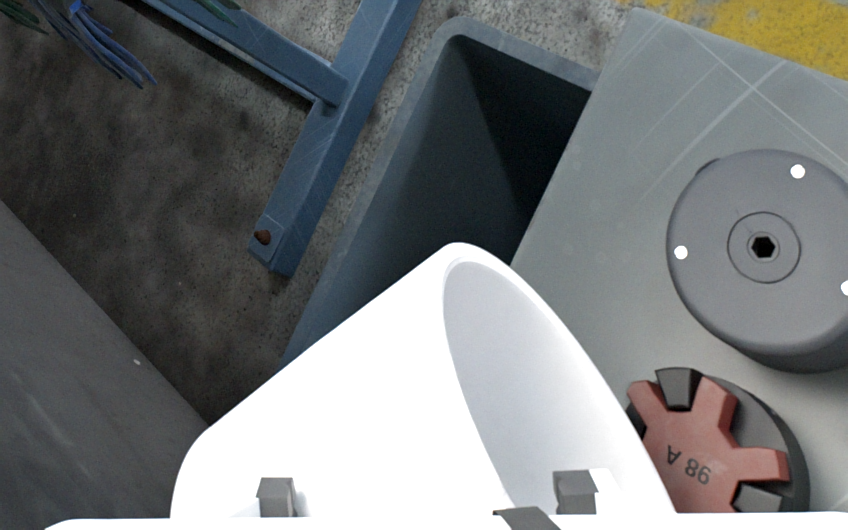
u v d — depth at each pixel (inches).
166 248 73.63
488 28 41.90
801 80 16.42
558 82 40.15
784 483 13.87
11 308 65.67
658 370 14.75
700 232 14.80
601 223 17.98
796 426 15.06
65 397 57.21
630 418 15.48
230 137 72.50
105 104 83.60
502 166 49.52
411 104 43.42
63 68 89.25
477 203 49.12
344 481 10.52
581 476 9.89
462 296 13.15
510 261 53.15
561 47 56.71
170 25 80.86
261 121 70.88
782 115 16.46
